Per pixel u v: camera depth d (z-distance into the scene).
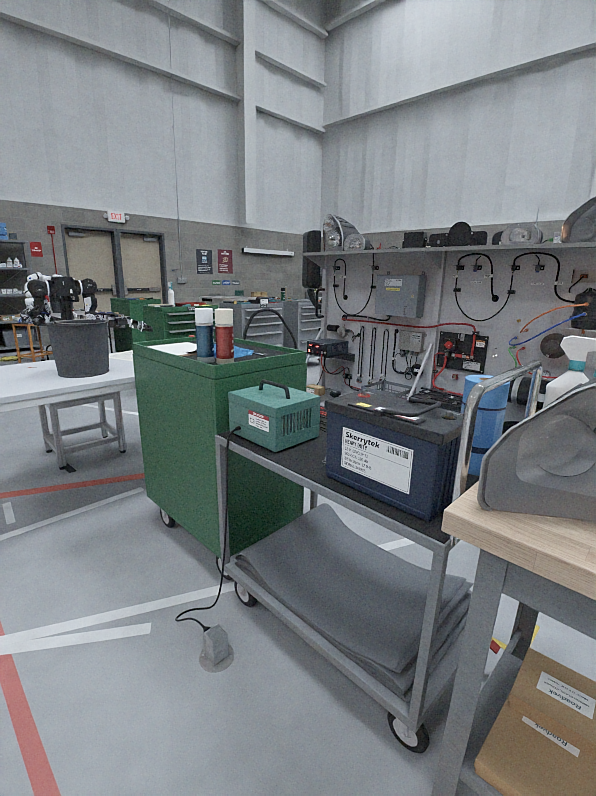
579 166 7.320
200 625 1.381
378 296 3.094
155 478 1.914
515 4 7.486
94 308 2.694
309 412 1.308
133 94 7.655
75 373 1.986
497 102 8.070
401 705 1.009
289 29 9.724
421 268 2.935
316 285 3.785
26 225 6.802
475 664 0.779
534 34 7.346
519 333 2.546
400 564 1.499
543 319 2.433
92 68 7.070
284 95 10.051
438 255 2.736
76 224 7.344
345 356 3.432
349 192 11.008
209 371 1.387
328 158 11.305
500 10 7.673
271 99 9.862
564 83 7.195
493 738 0.880
